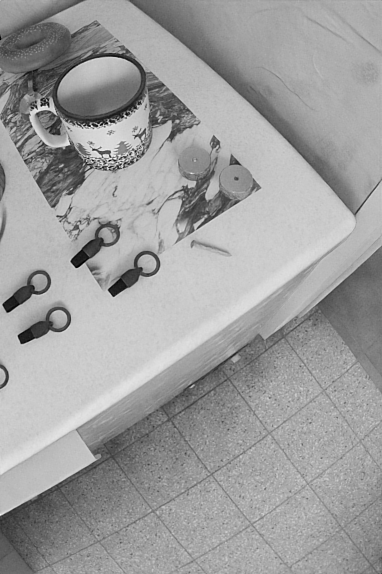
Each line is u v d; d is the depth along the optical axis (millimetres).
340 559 1000
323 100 378
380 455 1101
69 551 1021
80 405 344
